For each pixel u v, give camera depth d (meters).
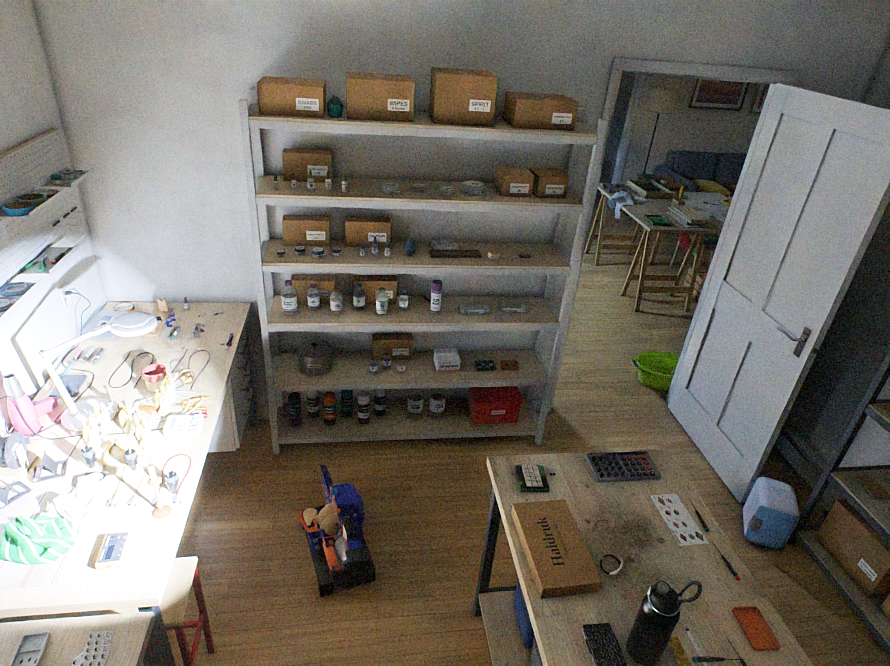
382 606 2.494
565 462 2.101
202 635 2.325
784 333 2.749
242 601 2.464
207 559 2.627
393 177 2.857
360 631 2.390
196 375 2.480
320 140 2.720
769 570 2.814
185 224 2.832
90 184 2.677
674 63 2.754
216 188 2.765
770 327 2.934
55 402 2.219
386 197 2.596
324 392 3.454
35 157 2.265
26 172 2.201
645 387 4.096
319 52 2.532
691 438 3.626
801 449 3.407
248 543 2.717
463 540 2.828
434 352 3.270
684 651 1.511
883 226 2.887
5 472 1.920
